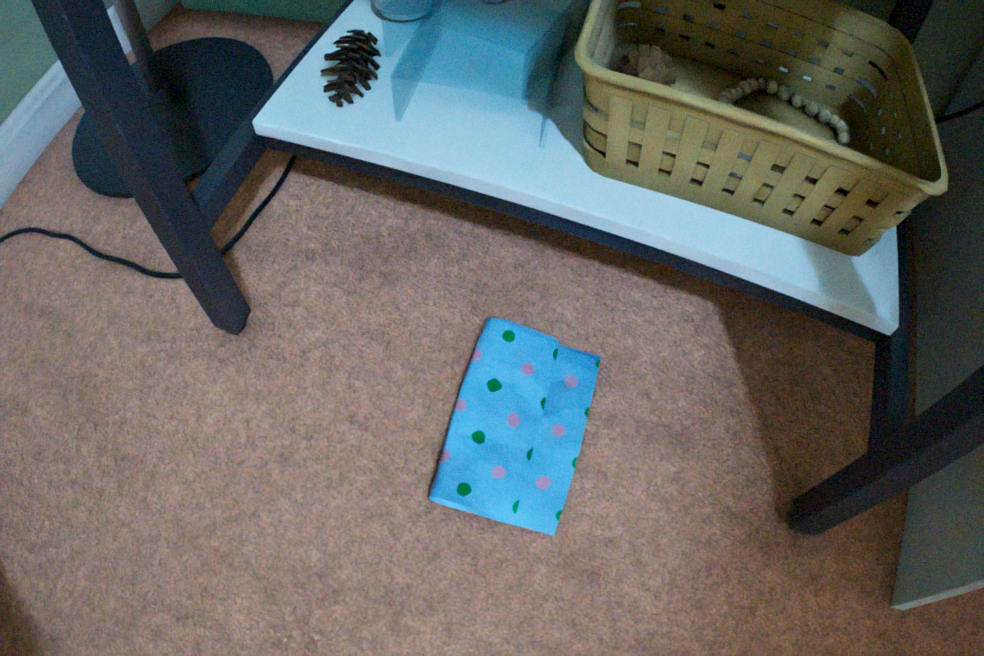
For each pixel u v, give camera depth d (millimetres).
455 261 655
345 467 557
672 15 517
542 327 620
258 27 854
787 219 443
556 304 632
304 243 667
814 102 527
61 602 484
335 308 631
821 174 388
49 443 559
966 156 555
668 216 463
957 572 393
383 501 543
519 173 481
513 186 475
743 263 445
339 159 535
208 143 720
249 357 606
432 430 573
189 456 559
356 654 481
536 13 580
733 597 498
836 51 478
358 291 639
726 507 536
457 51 550
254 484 548
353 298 636
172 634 480
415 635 490
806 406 579
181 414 578
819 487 479
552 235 670
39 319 627
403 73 536
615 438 569
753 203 443
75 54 303
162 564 510
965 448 306
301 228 676
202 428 572
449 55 548
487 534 530
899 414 404
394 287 641
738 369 599
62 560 504
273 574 511
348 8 588
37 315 629
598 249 662
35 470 545
